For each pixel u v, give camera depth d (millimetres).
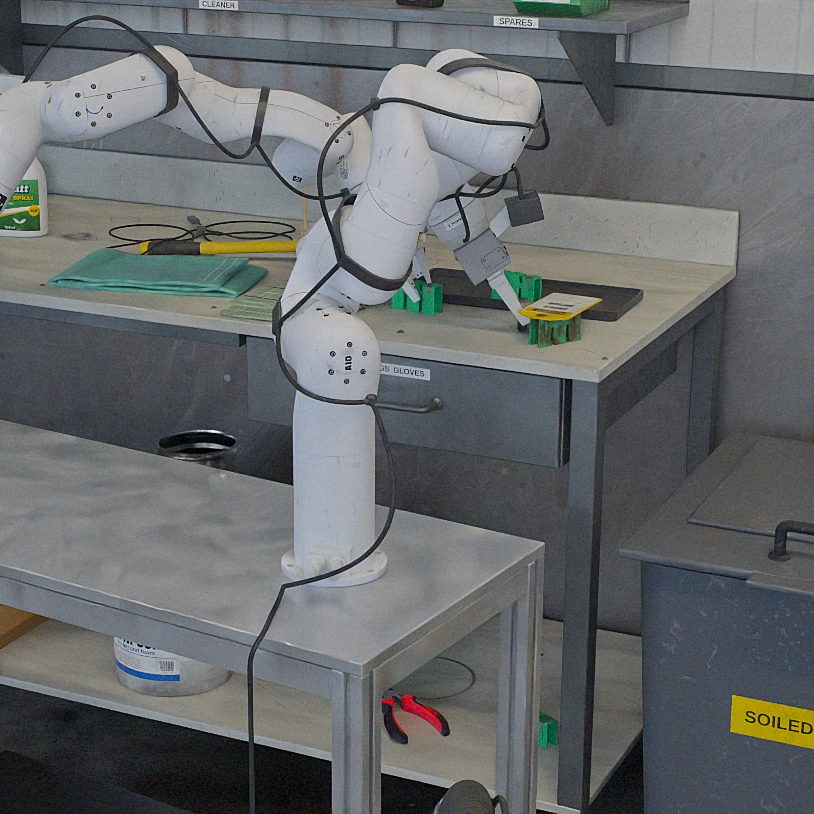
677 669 2545
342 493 2192
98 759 3354
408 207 2123
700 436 3114
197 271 2939
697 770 2581
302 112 2645
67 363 3695
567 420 2590
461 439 2635
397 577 2240
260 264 3050
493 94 2251
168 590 2197
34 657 3201
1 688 3618
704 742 2562
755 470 2780
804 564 2458
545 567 3373
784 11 2934
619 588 3323
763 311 3078
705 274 3012
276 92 2654
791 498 2669
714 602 2490
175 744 3410
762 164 3013
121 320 2843
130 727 3471
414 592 2198
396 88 2135
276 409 2750
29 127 2535
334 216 2187
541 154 3165
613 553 3309
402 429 2670
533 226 3187
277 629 2096
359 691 2026
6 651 3222
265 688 3097
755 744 2530
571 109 3122
